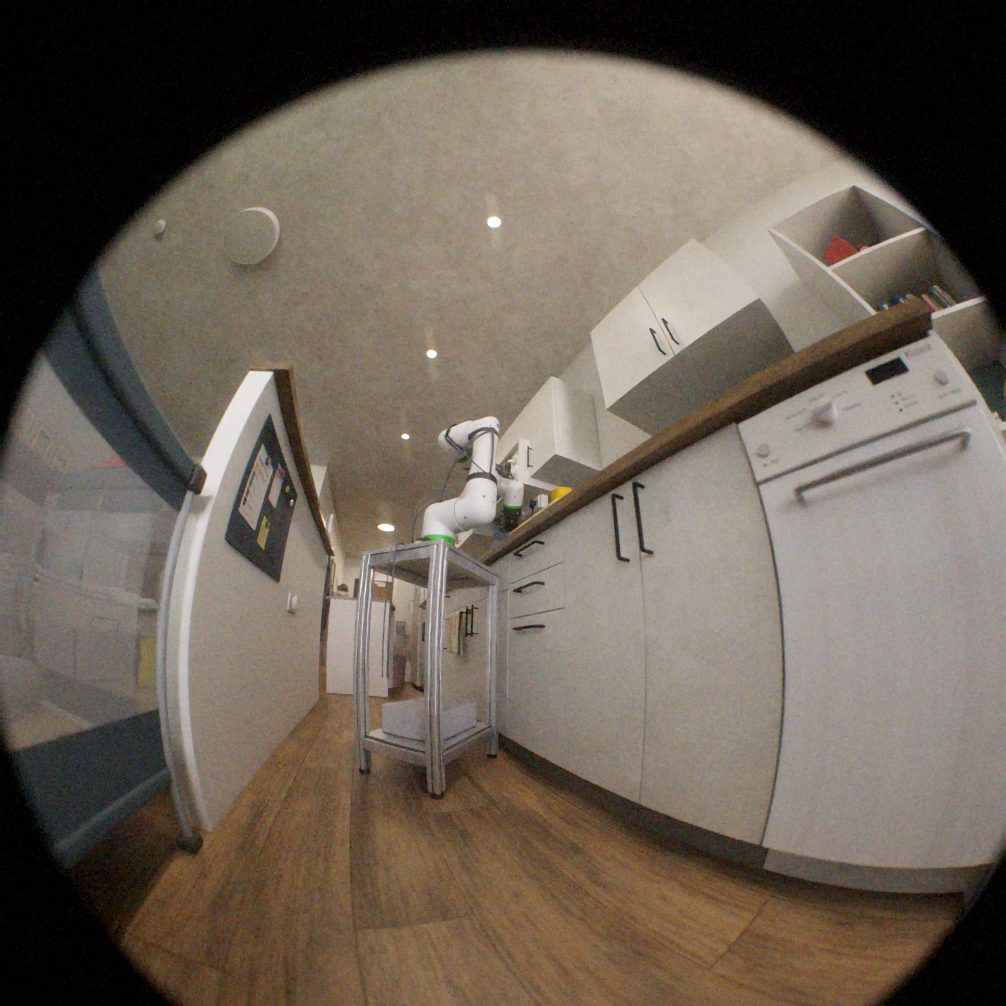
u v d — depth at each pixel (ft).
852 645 0.827
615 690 2.198
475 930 0.893
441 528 3.634
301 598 4.442
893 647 0.641
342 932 0.667
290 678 3.785
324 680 9.562
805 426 0.997
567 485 5.978
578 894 1.195
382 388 7.205
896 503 0.628
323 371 6.014
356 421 8.440
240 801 1.435
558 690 2.849
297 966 0.339
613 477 2.266
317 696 6.002
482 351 6.314
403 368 6.590
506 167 1.616
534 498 6.193
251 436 1.661
